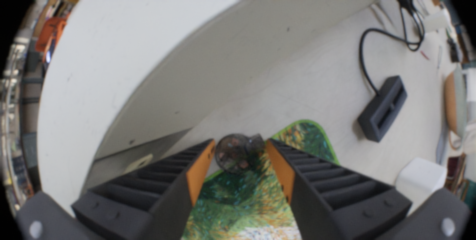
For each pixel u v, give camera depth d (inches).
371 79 5.31
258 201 6.21
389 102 4.41
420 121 5.19
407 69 4.90
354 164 5.84
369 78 5.01
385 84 4.95
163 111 2.23
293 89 5.64
